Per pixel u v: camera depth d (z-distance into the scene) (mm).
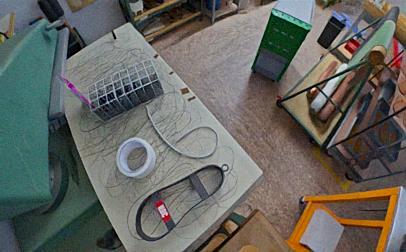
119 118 500
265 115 1621
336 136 1315
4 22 678
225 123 1576
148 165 399
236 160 456
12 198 216
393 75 1283
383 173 1364
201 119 505
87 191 451
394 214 439
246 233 461
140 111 512
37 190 283
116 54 616
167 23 1980
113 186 417
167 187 404
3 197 198
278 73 1758
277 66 1802
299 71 1886
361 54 861
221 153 463
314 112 1403
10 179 224
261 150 1473
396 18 828
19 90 309
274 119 1605
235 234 460
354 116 1379
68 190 447
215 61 1898
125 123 494
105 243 495
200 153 462
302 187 1335
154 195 389
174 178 432
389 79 1185
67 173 463
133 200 405
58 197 412
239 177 437
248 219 483
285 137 1528
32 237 373
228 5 2223
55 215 411
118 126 489
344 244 1112
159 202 382
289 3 1282
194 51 1960
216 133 482
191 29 2138
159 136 479
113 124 492
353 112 1398
